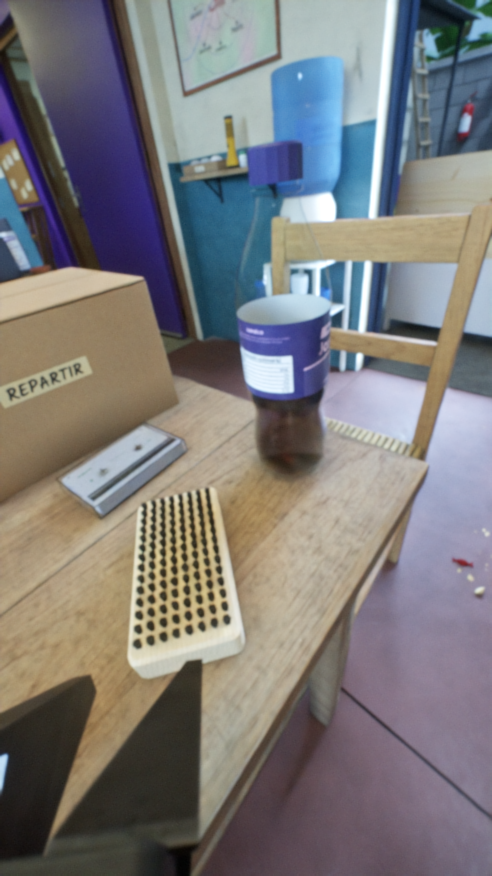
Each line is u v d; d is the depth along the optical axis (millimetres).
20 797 87
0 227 1374
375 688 775
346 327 1825
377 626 877
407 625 871
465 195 1725
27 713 93
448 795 634
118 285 335
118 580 249
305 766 686
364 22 1196
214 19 1504
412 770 665
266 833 622
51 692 111
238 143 1733
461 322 593
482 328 1949
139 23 1659
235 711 179
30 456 335
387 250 618
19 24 2014
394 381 1831
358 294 1719
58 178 3483
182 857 82
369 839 603
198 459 348
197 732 67
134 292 348
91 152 2211
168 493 314
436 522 1104
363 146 1383
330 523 267
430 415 699
